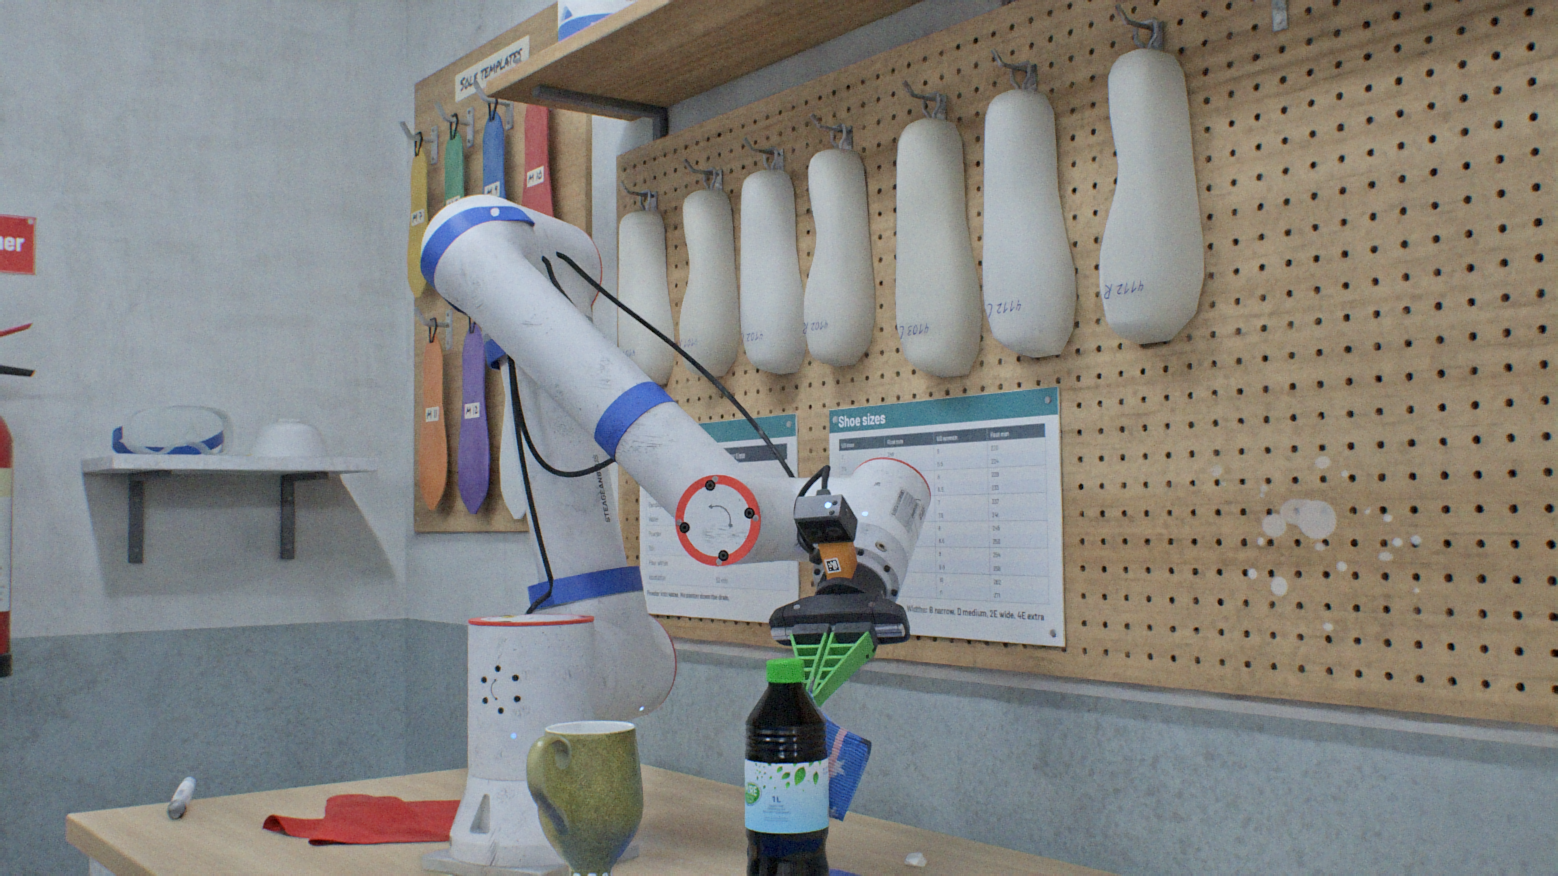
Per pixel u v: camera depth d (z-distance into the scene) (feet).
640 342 6.348
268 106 8.412
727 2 5.263
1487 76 3.582
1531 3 3.502
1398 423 3.742
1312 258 3.948
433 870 4.522
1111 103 4.313
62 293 7.732
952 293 4.884
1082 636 4.544
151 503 7.935
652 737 6.574
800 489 4.638
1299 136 3.987
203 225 8.168
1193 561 4.226
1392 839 3.798
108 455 7.299
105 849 5.040
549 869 4.345
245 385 8.257
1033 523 4.699
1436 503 3.657
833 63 5.680
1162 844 4.368
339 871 4.544
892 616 4.155
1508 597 3.511
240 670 8.161
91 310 7.810
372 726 8.578
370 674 8.588
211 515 8.113
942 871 4.456
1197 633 4.224
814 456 5.606
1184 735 4.316
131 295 7.930
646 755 6.609
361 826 5.082
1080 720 4.628
